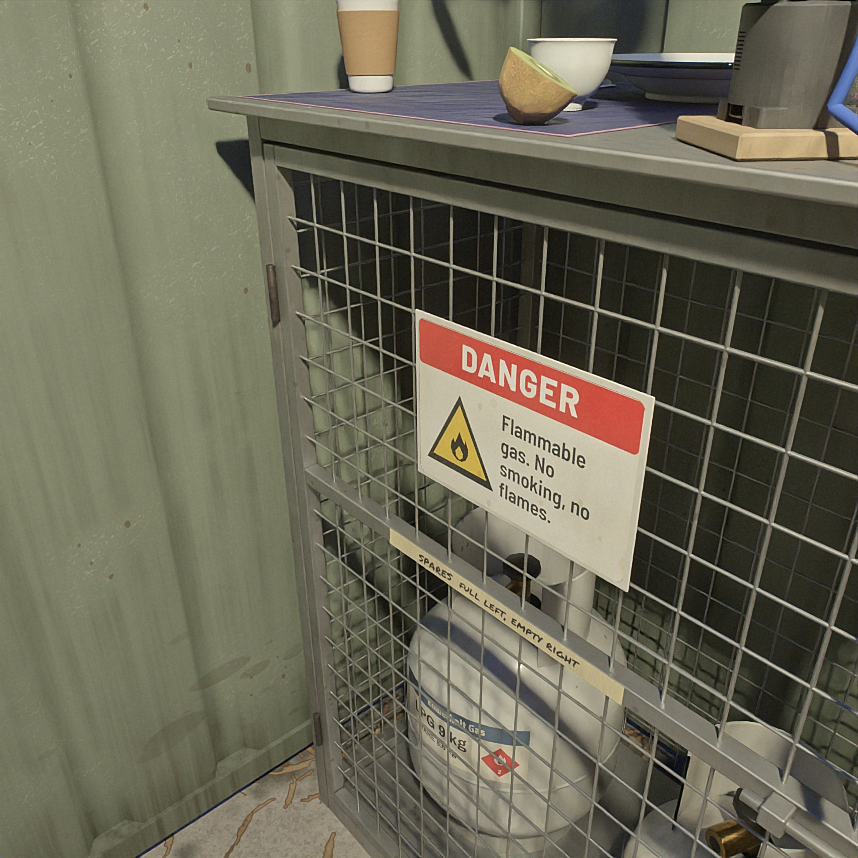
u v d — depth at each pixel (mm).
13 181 730
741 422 1033
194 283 885
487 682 982
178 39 784
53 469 851
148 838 1123
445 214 1102
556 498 605
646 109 636
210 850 1168
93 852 1078
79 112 747
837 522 963
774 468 935
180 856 1159
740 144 394
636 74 669
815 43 388
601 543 583
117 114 790
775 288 938
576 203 507
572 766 995
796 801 526
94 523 905
